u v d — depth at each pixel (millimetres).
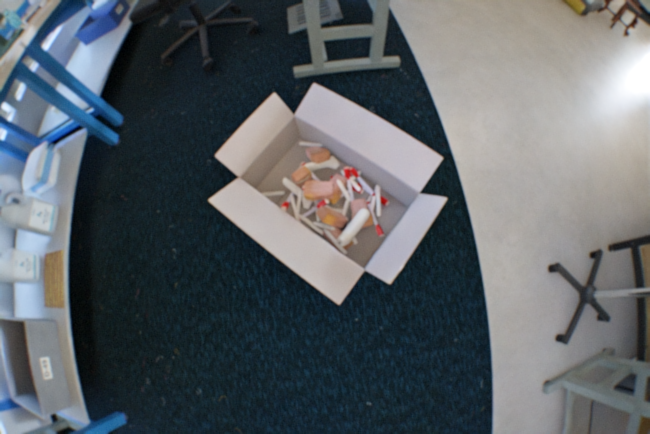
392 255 703
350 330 855
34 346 541
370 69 1079
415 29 1137
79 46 1123
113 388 834
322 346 849
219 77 1130
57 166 847
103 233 994
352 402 799
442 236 902
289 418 796
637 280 642
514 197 915
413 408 778
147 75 1198
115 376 847
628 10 1423
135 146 1082
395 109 1024
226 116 1069
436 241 900
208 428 793
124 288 932
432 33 1127
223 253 937
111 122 1054
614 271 803
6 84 373
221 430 790
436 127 996
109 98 1196
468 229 901
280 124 848
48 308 708
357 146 813
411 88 1045
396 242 722
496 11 1181
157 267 942
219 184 998
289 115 855
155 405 817
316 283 686
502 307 831
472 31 1129
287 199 903
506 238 884
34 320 592
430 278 875
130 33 1363
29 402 492
